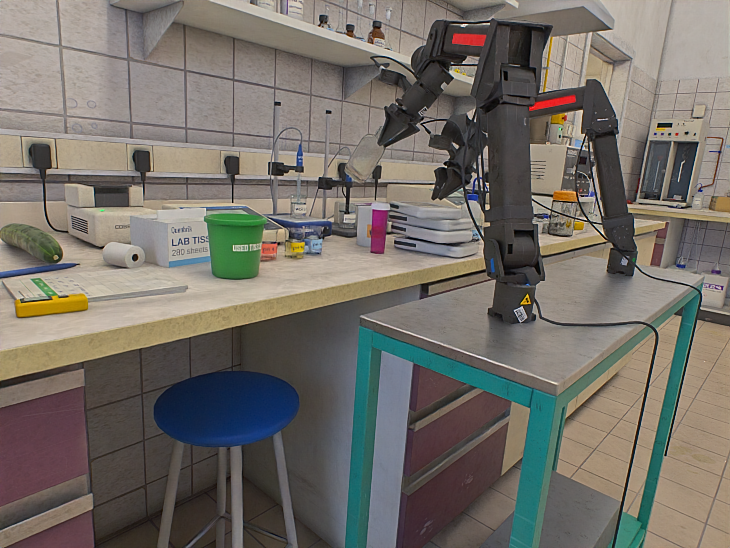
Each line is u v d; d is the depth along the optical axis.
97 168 1.163
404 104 1.022
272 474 1.603
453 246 1.147
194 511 1.543
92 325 0.566
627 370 2.917
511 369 0.576
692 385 2.761
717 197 4.039
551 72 2.940
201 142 1.391
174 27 1.274
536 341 0.672
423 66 1.006
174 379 1.478
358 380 0.754
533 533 0.584
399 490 1.221
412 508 1.239
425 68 1.039
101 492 1.380
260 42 1.434
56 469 0.577
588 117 1.125
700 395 2.637
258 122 1.516
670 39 4.524
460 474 1.411
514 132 0.752
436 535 1.508
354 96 1.792
